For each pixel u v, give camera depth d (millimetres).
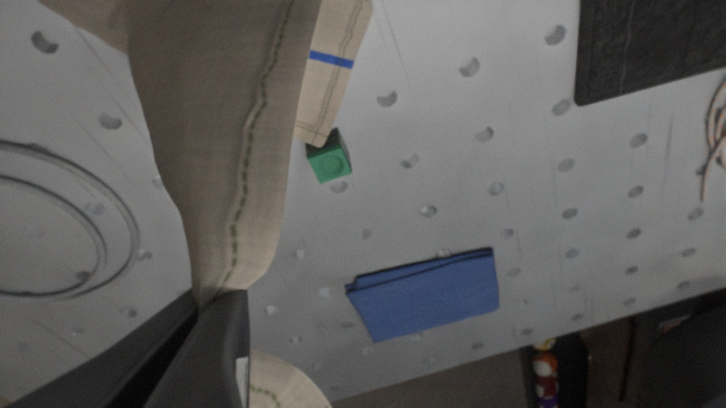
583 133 331
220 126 96
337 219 357
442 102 302
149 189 320
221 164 90
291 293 407
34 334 405
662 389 545
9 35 246
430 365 512
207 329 68
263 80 105
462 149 328
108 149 296
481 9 266
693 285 471
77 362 437
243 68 108
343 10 248
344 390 526
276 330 439
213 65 111
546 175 352
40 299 370
